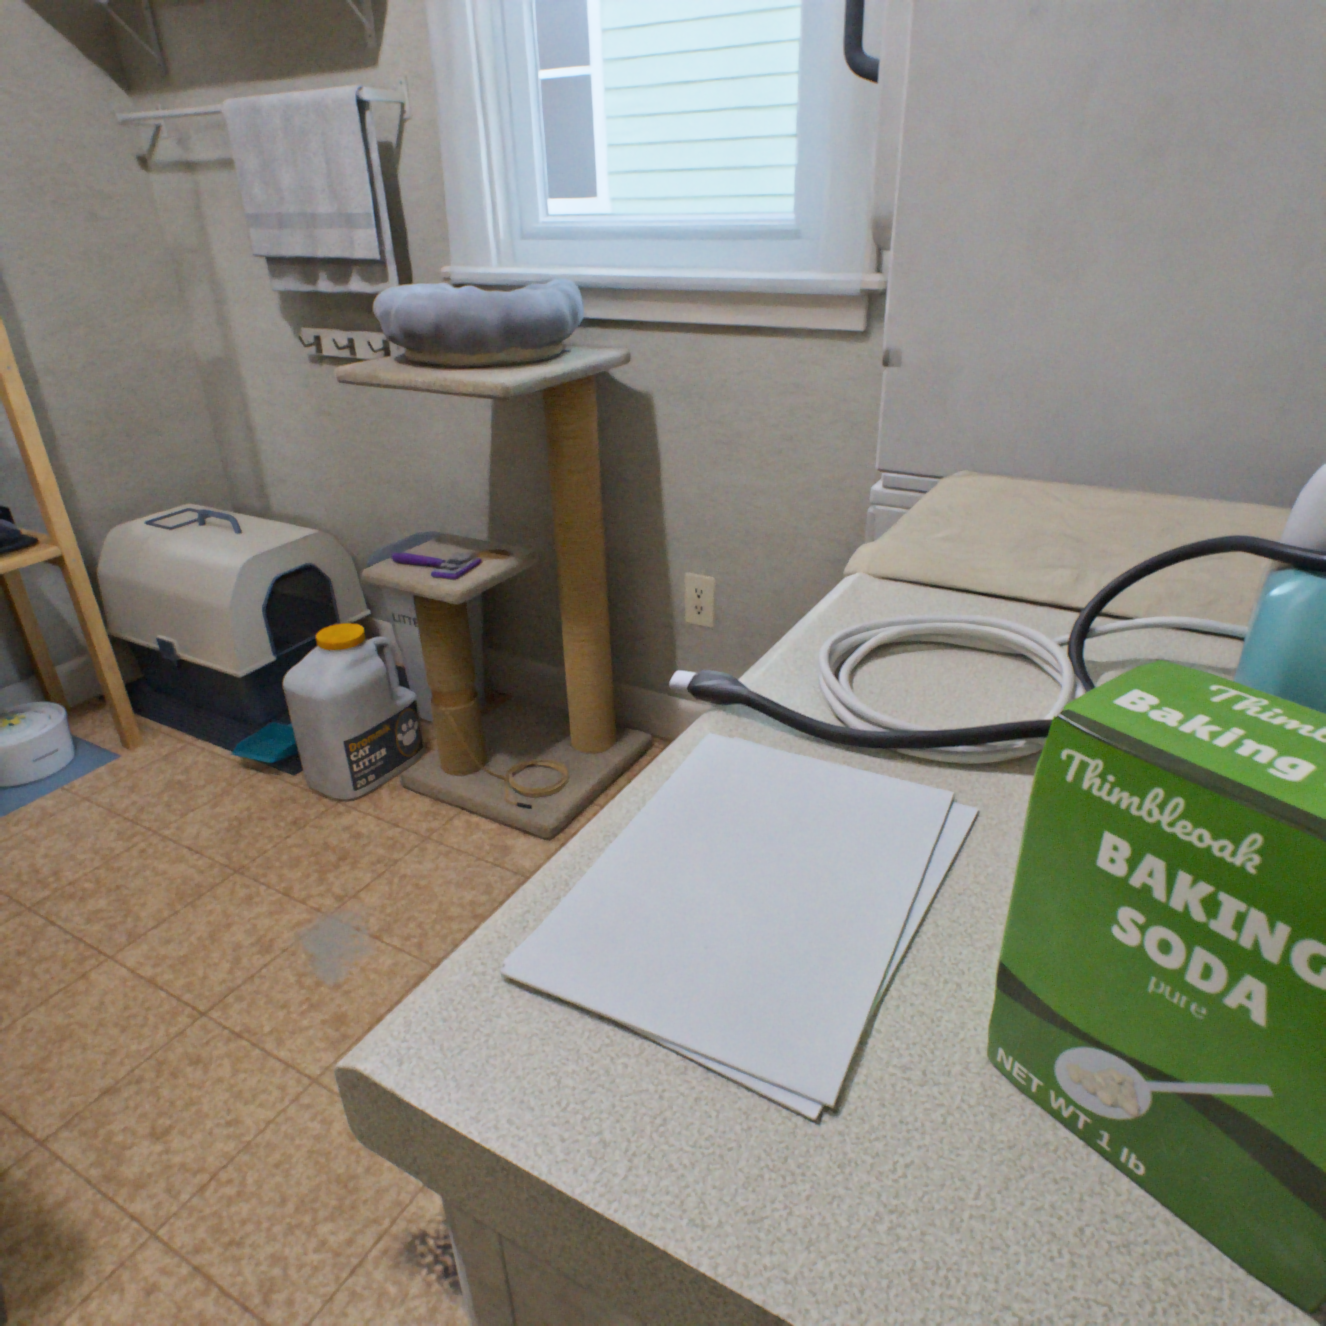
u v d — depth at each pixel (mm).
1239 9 658
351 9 1765
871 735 400
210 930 1592
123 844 1812
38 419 2127
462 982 291
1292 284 706
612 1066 263
